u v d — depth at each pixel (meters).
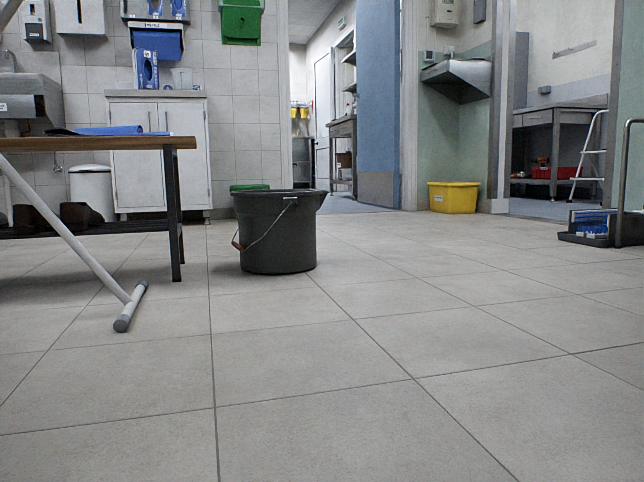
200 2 2.914
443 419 0.592
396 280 1.342
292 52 8.231
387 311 1.051
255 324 0.979
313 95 7.926
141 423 0.594
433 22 3.287
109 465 0.507
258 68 3.072
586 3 4.334
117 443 0.549
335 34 6.467
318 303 1.126
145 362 0.788
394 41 3.425
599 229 1.872
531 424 0.575
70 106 2.812
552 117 4.160
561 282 1.279
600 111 3.954
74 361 0.794
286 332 0.927
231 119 3.078
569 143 4.682
